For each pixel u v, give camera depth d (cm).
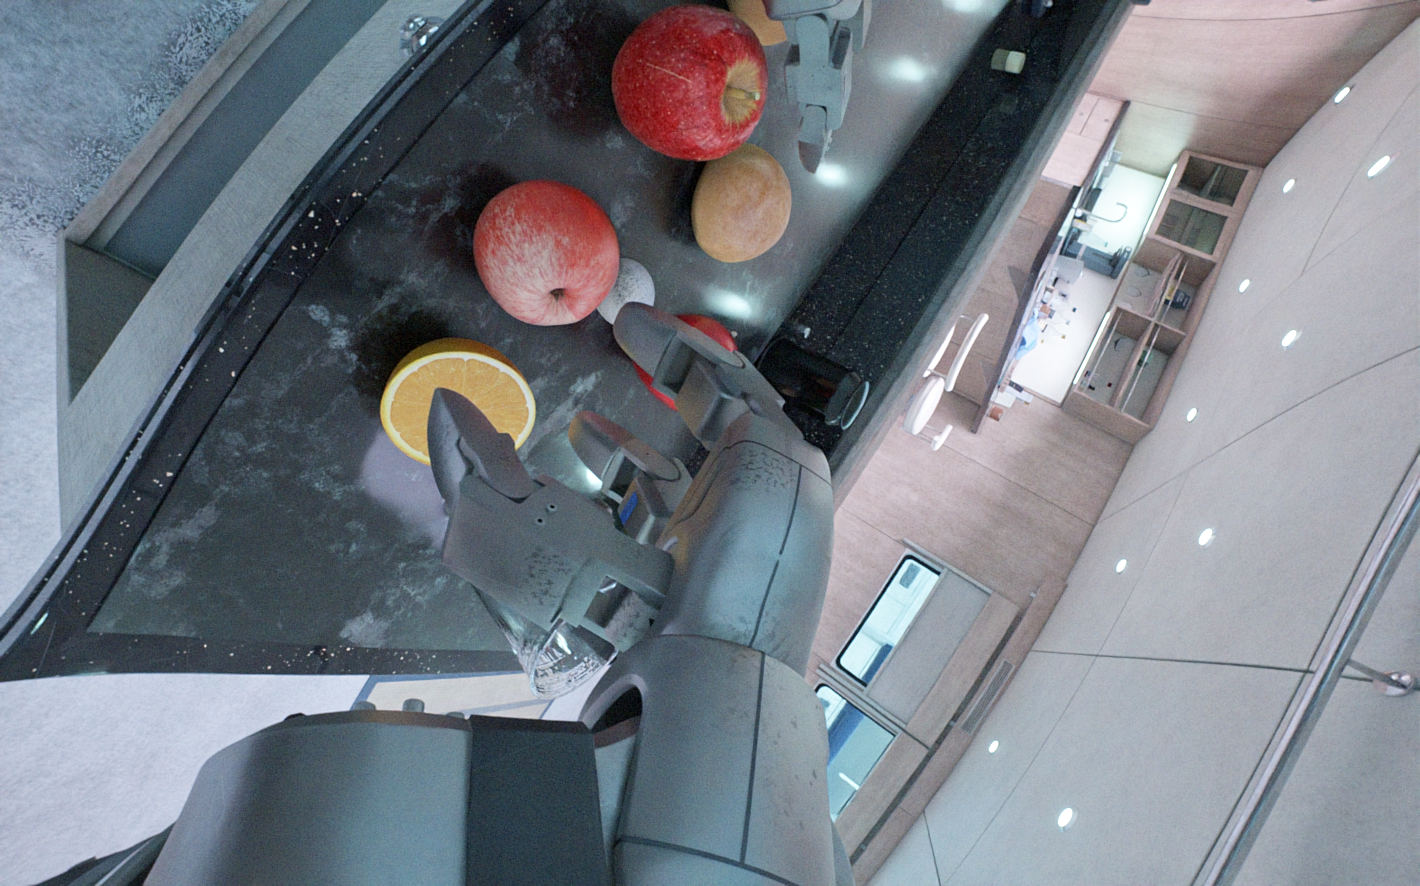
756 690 8.8
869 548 329.3
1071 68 77.1
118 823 106.1
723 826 6.6
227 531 22.6
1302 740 66.1
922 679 291.3
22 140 55.5
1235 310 215.4
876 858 258.7
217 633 24.2
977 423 313.0
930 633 298.1
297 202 20.5
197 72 60.6
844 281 65.9
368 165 20.4
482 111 22.7
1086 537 284.5
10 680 18.0
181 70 61.8
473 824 5.3
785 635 10.9
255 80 65.0
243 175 30.5
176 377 19.8
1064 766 146.1
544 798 6.0
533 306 24.5
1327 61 232.7
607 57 25.9
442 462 13.8
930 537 318.1
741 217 34.9
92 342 39.9
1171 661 123.2
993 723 248.1
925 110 59.1
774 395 18.4
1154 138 314.1
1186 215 317.0
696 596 10.9
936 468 330.5
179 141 61.9
